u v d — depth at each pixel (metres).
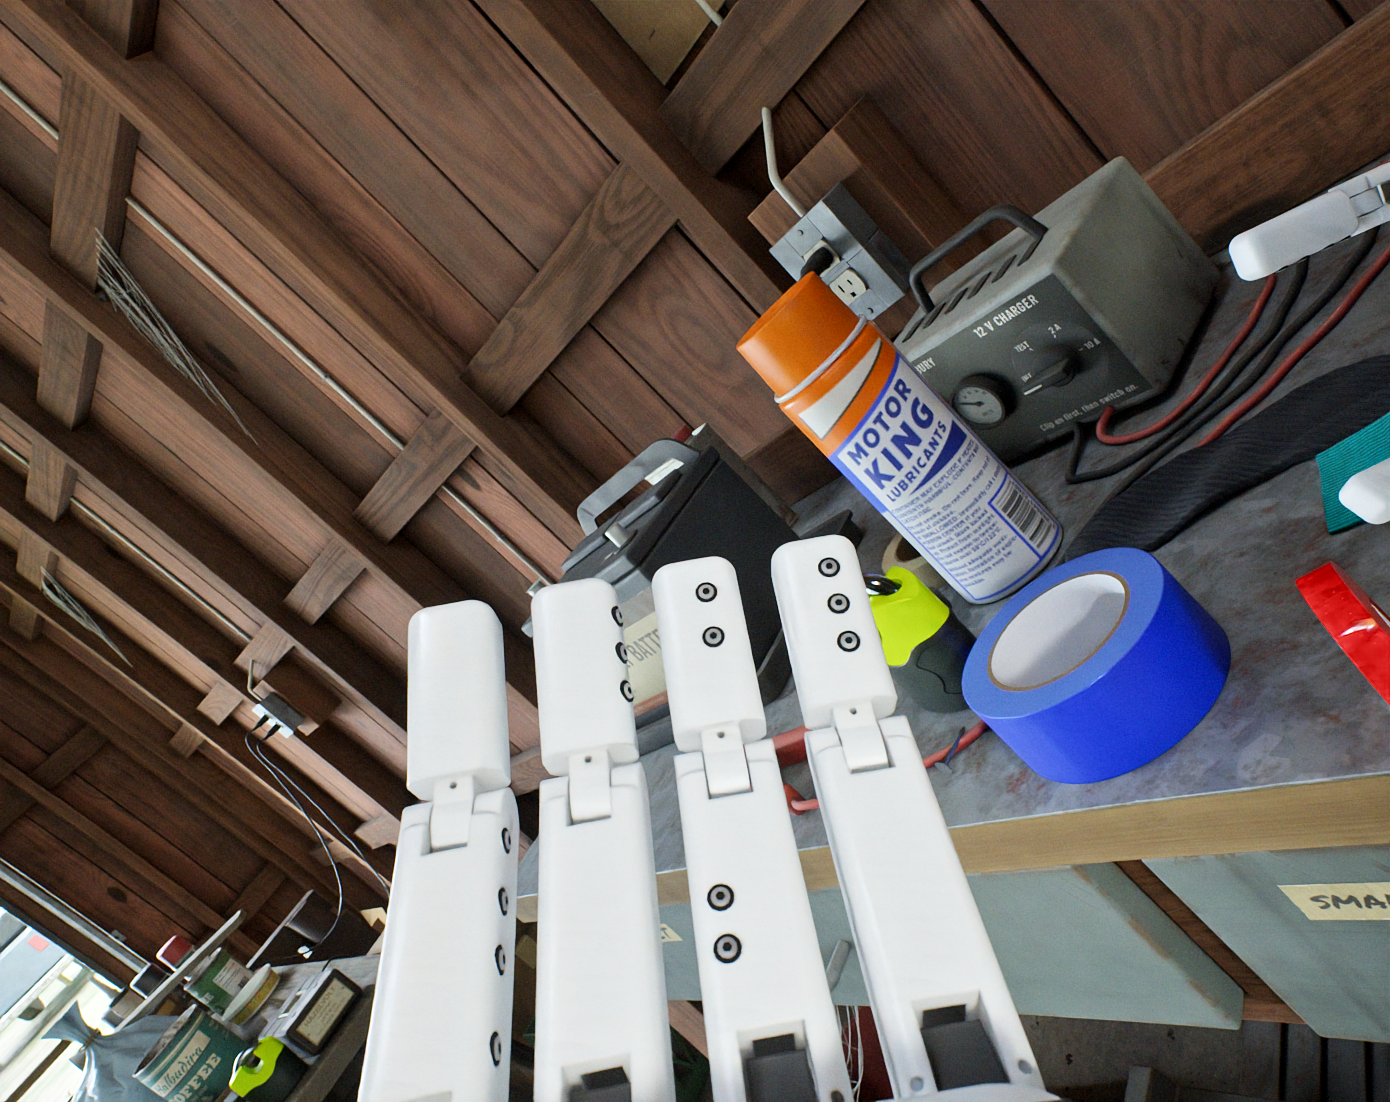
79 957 3.568
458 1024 0.119
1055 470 0.764
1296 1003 0.498
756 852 0.130
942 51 0.953
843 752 0.140
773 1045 0.122
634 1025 0.116
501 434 1.557
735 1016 0.115
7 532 3.205
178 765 3.882
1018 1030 0.111
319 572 2.262
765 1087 0.111
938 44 0.951
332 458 1.995
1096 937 0.544
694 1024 1.032
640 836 0.135
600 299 1.298
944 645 0.582
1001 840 0.520
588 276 1.282
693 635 0.152
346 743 3.046
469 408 1.542
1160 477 0.622
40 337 2.226
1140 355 0.700
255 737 3.485
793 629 0.153
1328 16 0.818
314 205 1.520
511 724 2.436
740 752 0.144
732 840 0.132
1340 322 0.627
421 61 1.250
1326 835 0.410
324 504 1.997
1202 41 0.861
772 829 0.132
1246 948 0.489
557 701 0.148
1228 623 0.491
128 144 1.601
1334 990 0.478
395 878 0.135
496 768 0.146
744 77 1.010
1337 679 0.419
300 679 2.834
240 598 2.458
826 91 1.028
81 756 3.806
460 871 0.134
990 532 0.653
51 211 1.873
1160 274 0.739
